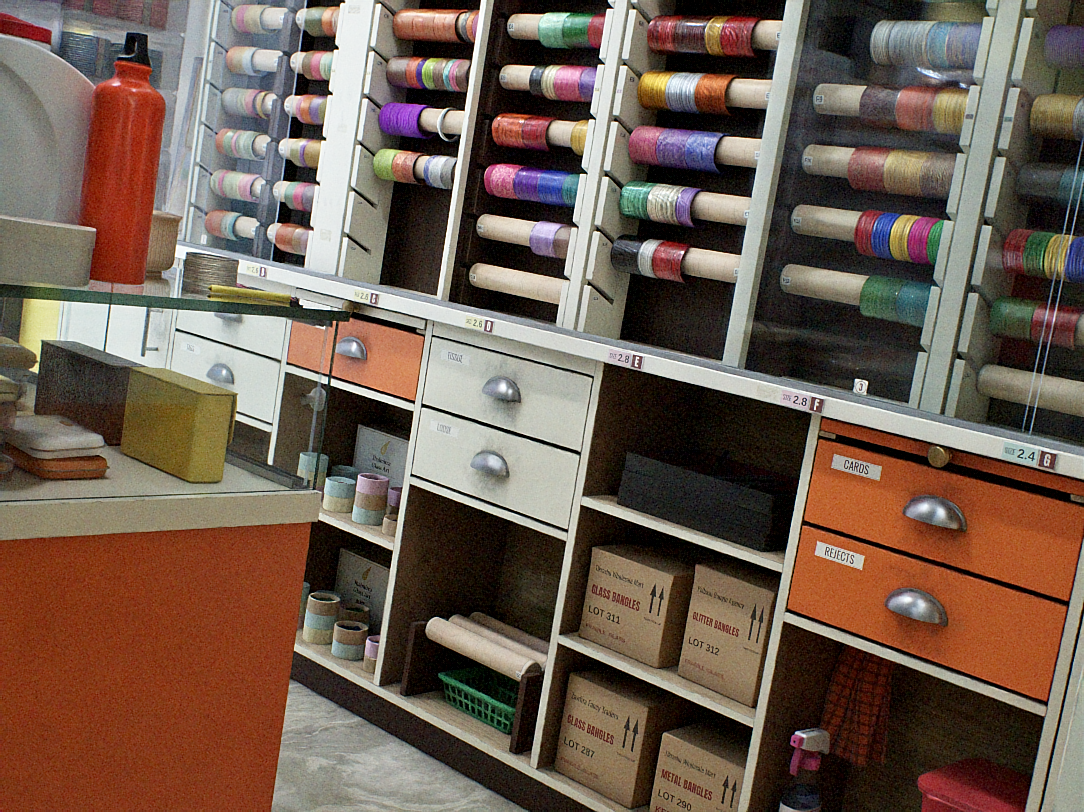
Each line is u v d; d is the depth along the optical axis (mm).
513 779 2690
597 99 2530
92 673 1458
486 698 2770
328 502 3086
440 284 2797
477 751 2757
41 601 1399
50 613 1409
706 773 2385
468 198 2793
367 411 3340
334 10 3106
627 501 2502
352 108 2990
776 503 2302
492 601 3111
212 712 1581
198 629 1544
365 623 3199
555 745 2635
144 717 1516
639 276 2652
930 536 2077
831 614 2188
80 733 1463
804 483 2225
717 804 2370
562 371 2577
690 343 2570
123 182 1455
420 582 2938
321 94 3312
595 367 2524
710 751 2389
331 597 3167
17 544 1368
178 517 1483
